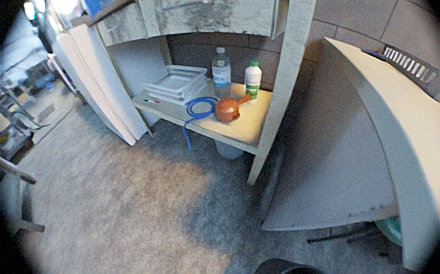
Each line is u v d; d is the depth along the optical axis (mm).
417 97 111
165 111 631
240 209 652
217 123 563
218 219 619
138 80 774
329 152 223
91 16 321
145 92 778
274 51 599
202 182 761
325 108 311
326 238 400
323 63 410
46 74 2996
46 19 1406
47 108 1635
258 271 400
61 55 387
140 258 453
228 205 669
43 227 395
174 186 741
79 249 401
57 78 3798
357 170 125
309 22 157
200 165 838
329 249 452
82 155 867
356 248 416
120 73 608
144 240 519
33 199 507
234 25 216
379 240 400
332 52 296
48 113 1473
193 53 818
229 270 446
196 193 715
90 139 997
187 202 679
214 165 837
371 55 289
